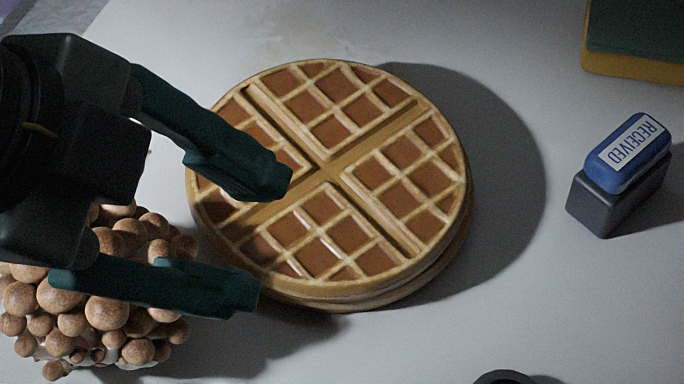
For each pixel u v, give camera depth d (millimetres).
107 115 655
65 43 668
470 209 1108
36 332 994
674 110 1184
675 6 1187
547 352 1077
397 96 1130
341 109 1120
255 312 1081
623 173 1075
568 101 1183
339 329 1078
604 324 1090
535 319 1089
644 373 1073
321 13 1212
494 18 1218
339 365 1064
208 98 1167
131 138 663
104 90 679
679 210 1140
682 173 1156
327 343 1072
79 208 673
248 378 1056
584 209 1113
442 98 1178
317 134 1110
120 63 685
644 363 1077
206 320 1076
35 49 678
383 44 1200
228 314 748
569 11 1225
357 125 1114
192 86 1172
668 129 1175
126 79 687
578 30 1217
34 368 1052
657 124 1095
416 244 1068
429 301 1092
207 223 1067
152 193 1124
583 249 1119
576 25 1219
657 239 1127
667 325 1092
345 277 1053
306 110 1120
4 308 990
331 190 1086
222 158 741
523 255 1114
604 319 1092
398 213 1081
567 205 1125
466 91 1182
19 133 644
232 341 1069
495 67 1195
